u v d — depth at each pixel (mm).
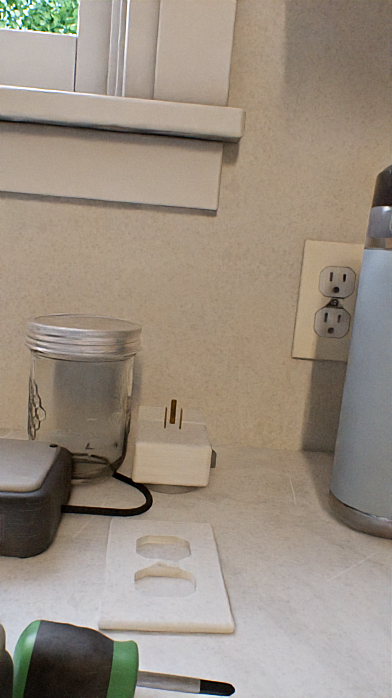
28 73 588
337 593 352
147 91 531
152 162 539
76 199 557
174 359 586
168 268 570
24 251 565
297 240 567
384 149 554
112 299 574
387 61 540
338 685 277
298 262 571
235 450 584
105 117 507
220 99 526
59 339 430
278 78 541
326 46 537
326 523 443
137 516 428
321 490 504
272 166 555
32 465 384
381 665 293
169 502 455
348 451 428
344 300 572
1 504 347
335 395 595
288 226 565
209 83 524
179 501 458
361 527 423
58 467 396
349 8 532
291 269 572
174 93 525
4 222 560
